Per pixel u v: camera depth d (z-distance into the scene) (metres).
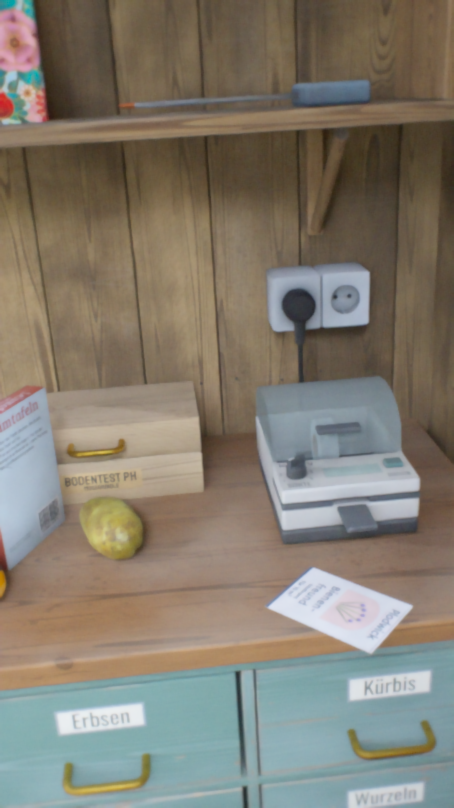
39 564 0.831
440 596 0.744
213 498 0.945
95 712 0.735
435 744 0.756
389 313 1.076
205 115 0.780
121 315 1.039
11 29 0.814
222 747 0.769
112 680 0.723
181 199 0.990
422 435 1.078
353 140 0.983
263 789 0.796
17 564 0.834
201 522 0.894
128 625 0.728
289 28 0.927
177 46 0.922
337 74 0.951
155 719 0.747
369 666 0.748
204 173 0.980
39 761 0.752
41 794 0.768
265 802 0.803
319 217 0.962
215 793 0.792
